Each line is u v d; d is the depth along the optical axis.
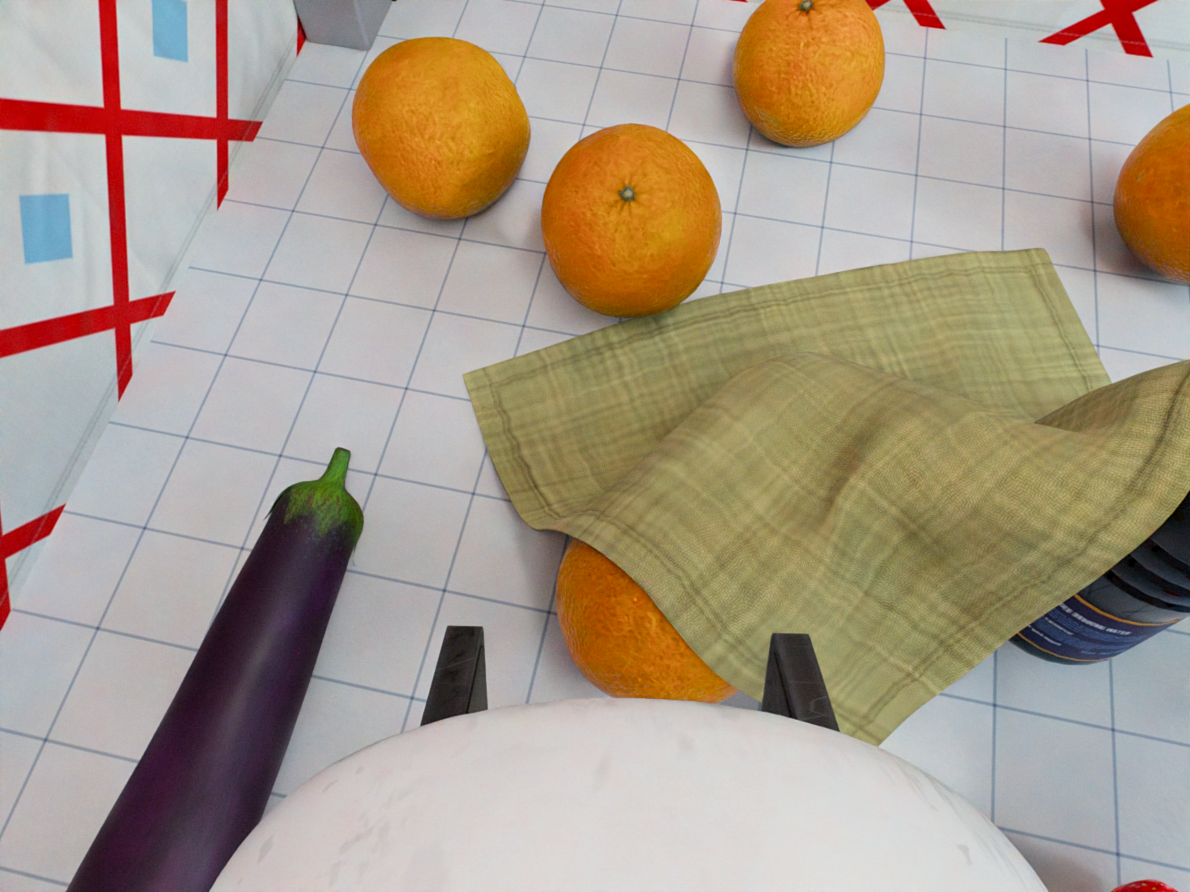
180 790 0.264
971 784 0.302
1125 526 0.224
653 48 0.461
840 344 0.378
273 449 0.360
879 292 0.391
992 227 0.408
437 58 0.355
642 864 0.054
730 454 0.282
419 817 0.060
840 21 0.371
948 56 0.457
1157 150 0.355
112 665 0.322
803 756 0.065
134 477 0.355
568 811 0.058
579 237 0.331
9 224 0.297
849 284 0.392
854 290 0.391
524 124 0.376
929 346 0.377
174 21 0.360
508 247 0.405
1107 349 0.378
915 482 0.250
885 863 0.057
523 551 0.340
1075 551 0.233
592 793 0.059
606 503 0.283
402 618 0.329
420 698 0.316
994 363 0.373
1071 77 0.450
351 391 0.372
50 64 0.301
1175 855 0.292
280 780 0.304
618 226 0.325
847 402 0.284
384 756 0.069
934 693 0.279
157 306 0.384
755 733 0.067
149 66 0.350
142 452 0.360
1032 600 0.252
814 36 0.371
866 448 0.266
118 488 0.353
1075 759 0.306
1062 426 0.265
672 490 0.273
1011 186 0.419
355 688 0.318
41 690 0.318
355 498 0.351
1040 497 0.230
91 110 0.324
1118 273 0.396
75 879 0.258
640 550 0.260
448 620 0.329
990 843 0.066
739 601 0.255
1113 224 0.408
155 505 0.350
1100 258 0.400
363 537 0.343
